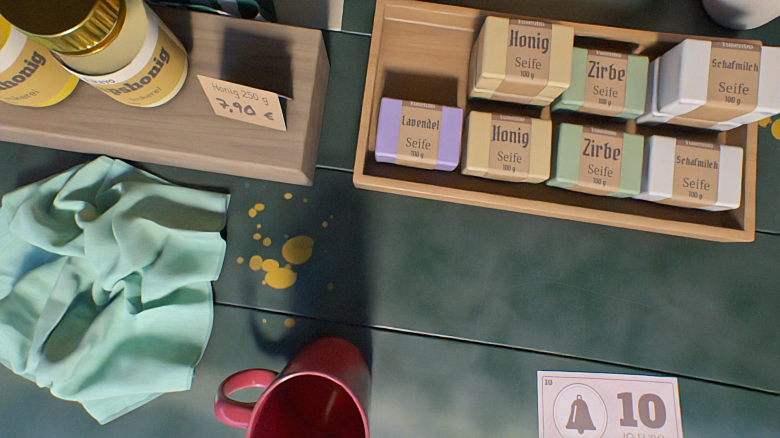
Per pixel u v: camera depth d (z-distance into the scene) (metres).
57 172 0.336
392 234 0.332
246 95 0.251
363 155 0.313
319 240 0.331
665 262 0.330
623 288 0.328
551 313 0.325
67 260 0.301
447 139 0.308
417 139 0.307
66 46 0.204
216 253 0.326
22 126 0.278
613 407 0.316
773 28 0.354
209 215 0.328
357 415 0.311
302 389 0.312
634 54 0.344
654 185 0.305
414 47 0.344
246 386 0.294
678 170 0.305
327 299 0.325
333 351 0.272
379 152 0.307
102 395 0.296
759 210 0.336
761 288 0.329
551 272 0.329
